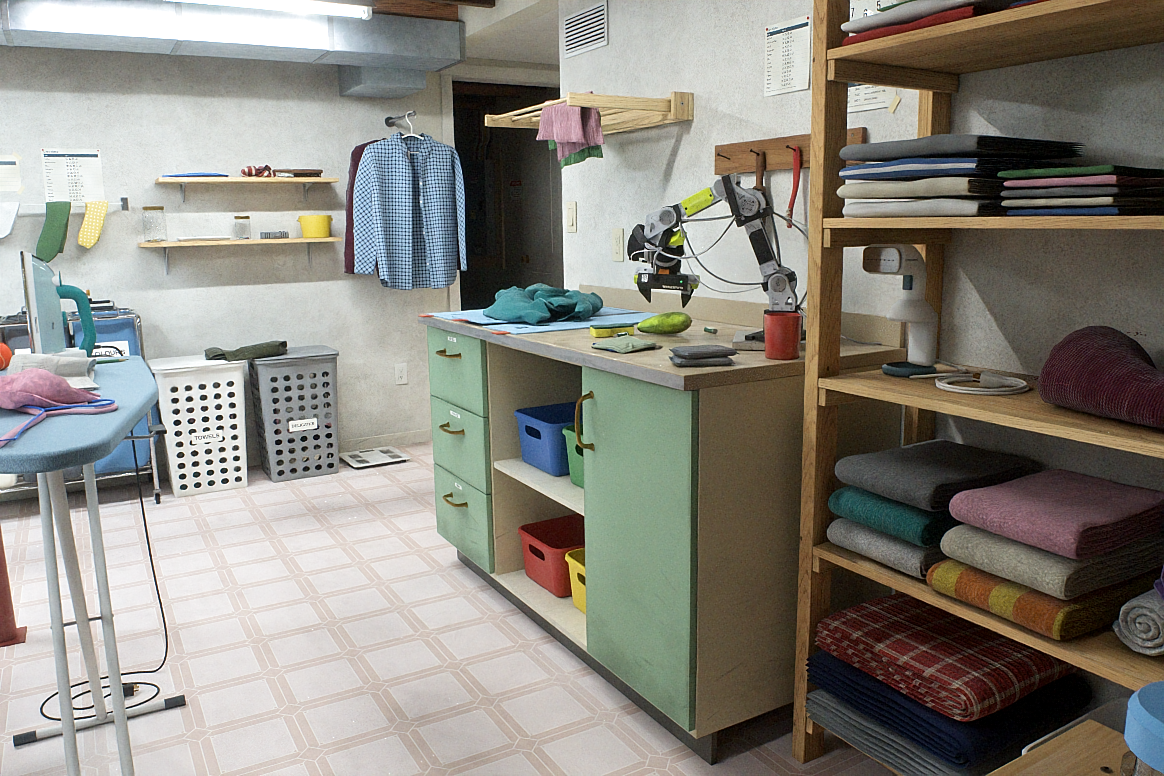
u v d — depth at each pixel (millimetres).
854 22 1620
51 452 1210
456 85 6181
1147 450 1238
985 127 1819
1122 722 1639
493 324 2665
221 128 4194
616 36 2958
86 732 2105
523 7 3501
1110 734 572
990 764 1586
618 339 2136
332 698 2262
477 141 7167
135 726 2132
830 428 1834
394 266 4399
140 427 3863
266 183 4329
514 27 3837
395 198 4334
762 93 2384
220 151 4208
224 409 4011
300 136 4385
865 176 1637
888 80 1747
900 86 1769
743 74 2440
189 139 4130
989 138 1445
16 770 1949
